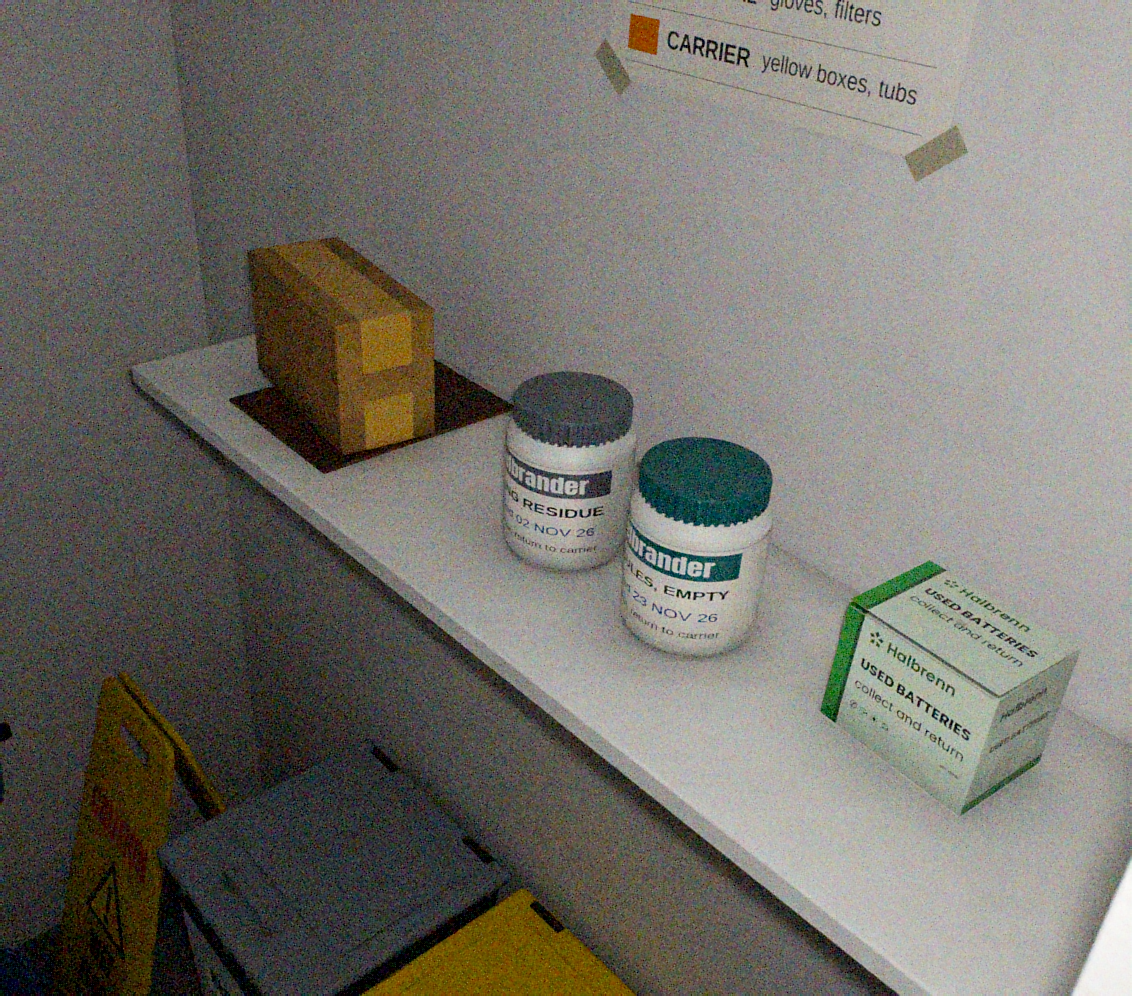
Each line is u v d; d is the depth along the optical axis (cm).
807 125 78.0
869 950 60.8
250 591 181.5
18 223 138.7
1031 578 76.7
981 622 69.7
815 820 67.8
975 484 77.6
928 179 73.1
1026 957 60.4
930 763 69.2
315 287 101.0
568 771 128.0
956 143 70.5
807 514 89.7
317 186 128.1
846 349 82.0
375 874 140.3
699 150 86.1
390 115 113.7
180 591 177.3
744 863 66.4
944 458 78.8
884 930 61.5
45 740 172.3
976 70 68.6
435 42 105.0
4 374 145.2
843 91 75.2
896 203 75.3
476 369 116.5
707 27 81.6
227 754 198.3
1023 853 66.5
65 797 179.2
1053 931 61.9
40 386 149.0
